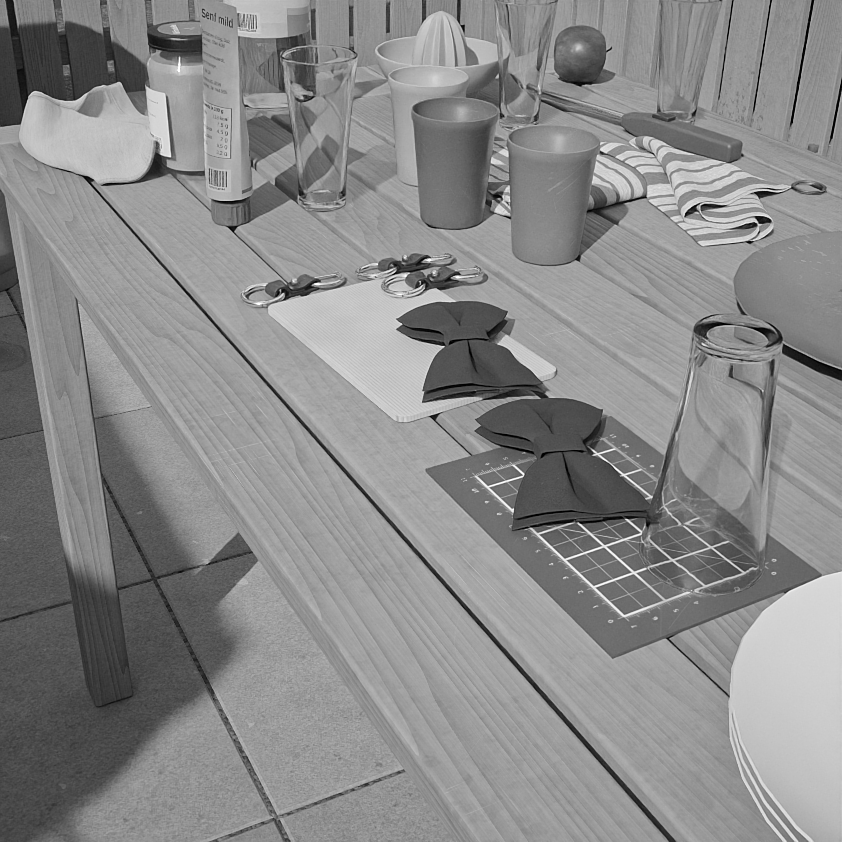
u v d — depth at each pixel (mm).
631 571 619
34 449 2098
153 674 1622
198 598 1759
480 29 3585
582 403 737
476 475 693
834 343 845
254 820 1413
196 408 757
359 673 554
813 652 537
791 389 799
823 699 519
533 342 844
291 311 869
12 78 3150
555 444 681
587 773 504
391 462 708
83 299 911
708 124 1295
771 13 2517
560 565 622
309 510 664
